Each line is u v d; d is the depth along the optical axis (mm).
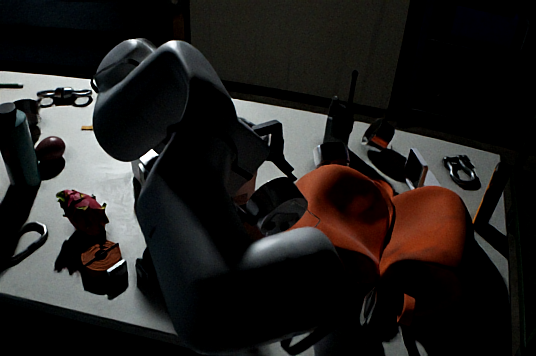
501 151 2770
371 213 1220
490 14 2306
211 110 534
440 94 2826
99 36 3515
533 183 2332
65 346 1899
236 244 475
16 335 1956
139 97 590
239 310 452
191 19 2800
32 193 1382
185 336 472
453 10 2362
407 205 1211
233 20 2734
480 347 1079
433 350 1083
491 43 2414
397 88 3090
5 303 1344
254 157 773
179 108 595
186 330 468
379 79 2724
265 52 2822
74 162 1436
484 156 1390
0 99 1618
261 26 2713
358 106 2998
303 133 1456
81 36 3538
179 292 470
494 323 1108
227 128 545
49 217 1333
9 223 1331
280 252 462
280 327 465
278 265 456
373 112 2965
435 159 1386
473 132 2859
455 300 1078
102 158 1438
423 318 1125
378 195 1233
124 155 629
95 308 1182
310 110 2987
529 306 1972
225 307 451
